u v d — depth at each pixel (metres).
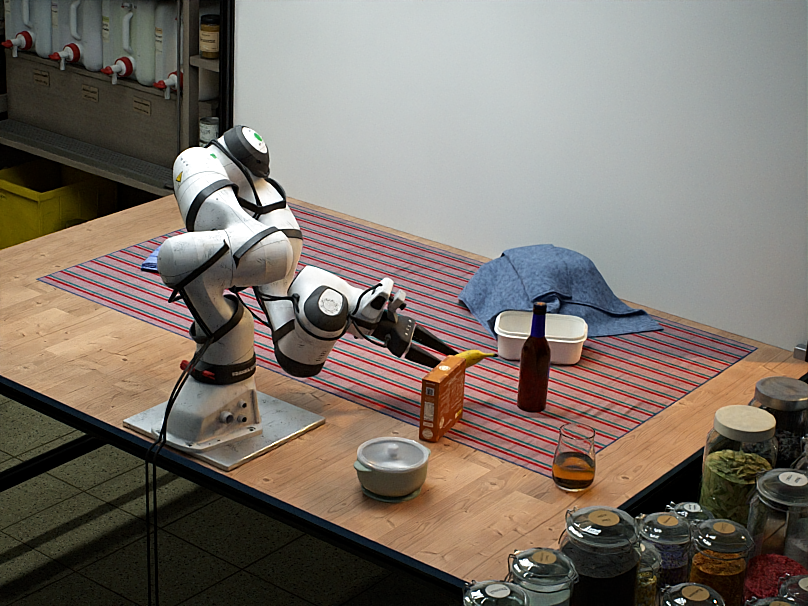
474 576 2.835
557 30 3.927
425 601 4.256
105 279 3.988
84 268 4.047
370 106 4.339
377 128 4.345
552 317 3.738
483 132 4.141
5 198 5.880
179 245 3.120
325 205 4.530
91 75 5.584
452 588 2.870
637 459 3.259
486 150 4.150
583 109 3.944
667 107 3.803
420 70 4.207
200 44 5.066
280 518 3.077
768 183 3.699
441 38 4.140
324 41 4.374
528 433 3.340
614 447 3.302
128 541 4.456
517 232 4.161
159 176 5.380
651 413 3.449
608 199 3.970
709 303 3.877
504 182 4.143
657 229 3.909
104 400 3.390
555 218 4.079
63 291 3.910
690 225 3.852
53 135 5.749
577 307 3.840
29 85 5.806
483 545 2.932
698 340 3.812
